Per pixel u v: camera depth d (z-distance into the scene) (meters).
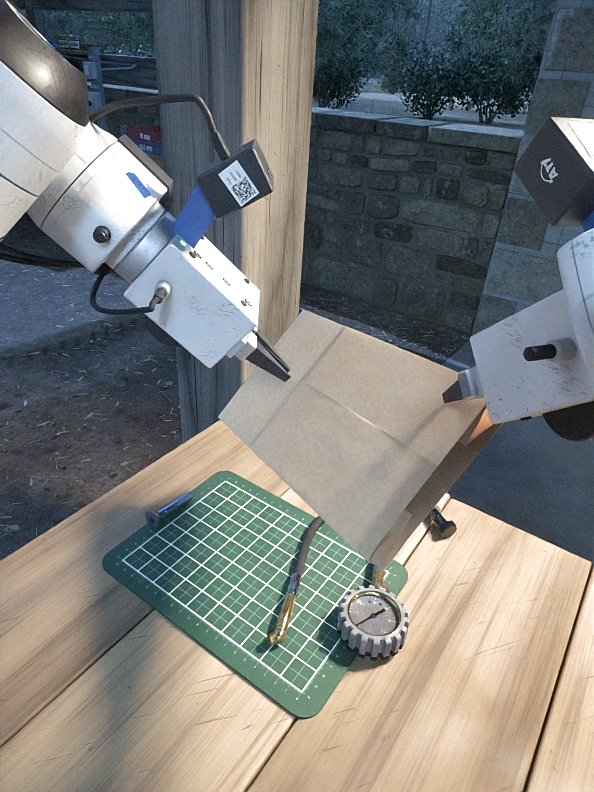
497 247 2.845
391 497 0.387
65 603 0.575
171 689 0.504
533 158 0.283
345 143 3.104
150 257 0.400
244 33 0.721
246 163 0.368
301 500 0.730
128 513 0.692
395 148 2.948
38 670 0.512
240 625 0.561
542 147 0.277
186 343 0.426
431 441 0.391
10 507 1.782
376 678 0.525
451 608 0.598
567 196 0.267
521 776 0.459
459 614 0.592
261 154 0.401
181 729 0.475
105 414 2.261
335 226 3.388
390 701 0.506
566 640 0.572
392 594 0.570
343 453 0.438
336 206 3.306
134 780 0.440
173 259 0.392
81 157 0.361
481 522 0.714
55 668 0.515
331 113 3.132
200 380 1.079
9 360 2.597
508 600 0.611
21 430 2.137
